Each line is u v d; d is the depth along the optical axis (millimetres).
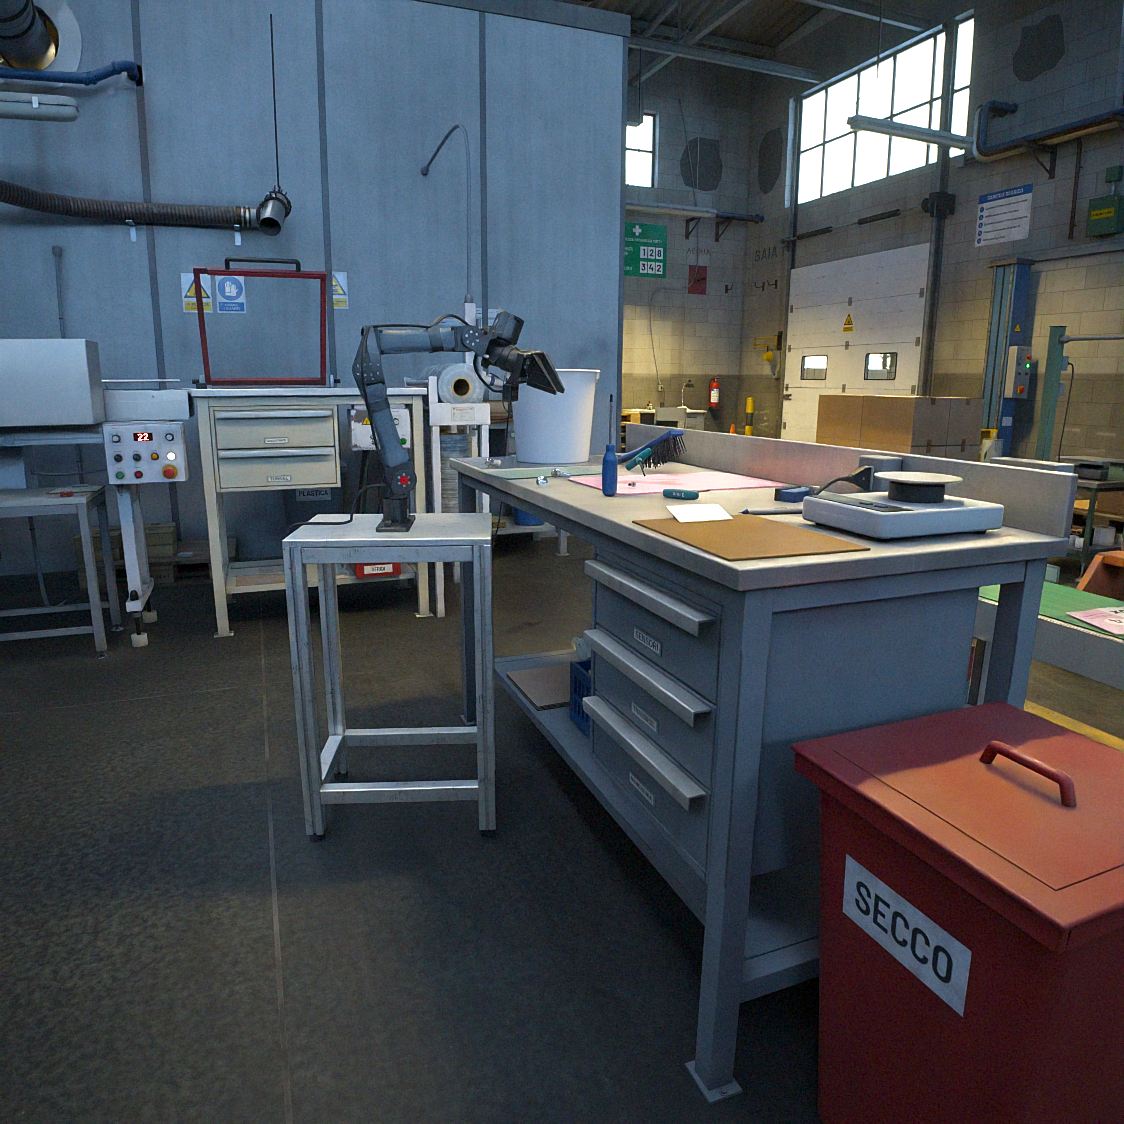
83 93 4055
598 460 2322
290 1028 1302
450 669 3010
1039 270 7063
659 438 1990
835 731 1172
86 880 1686
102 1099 1148
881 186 8779
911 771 965
